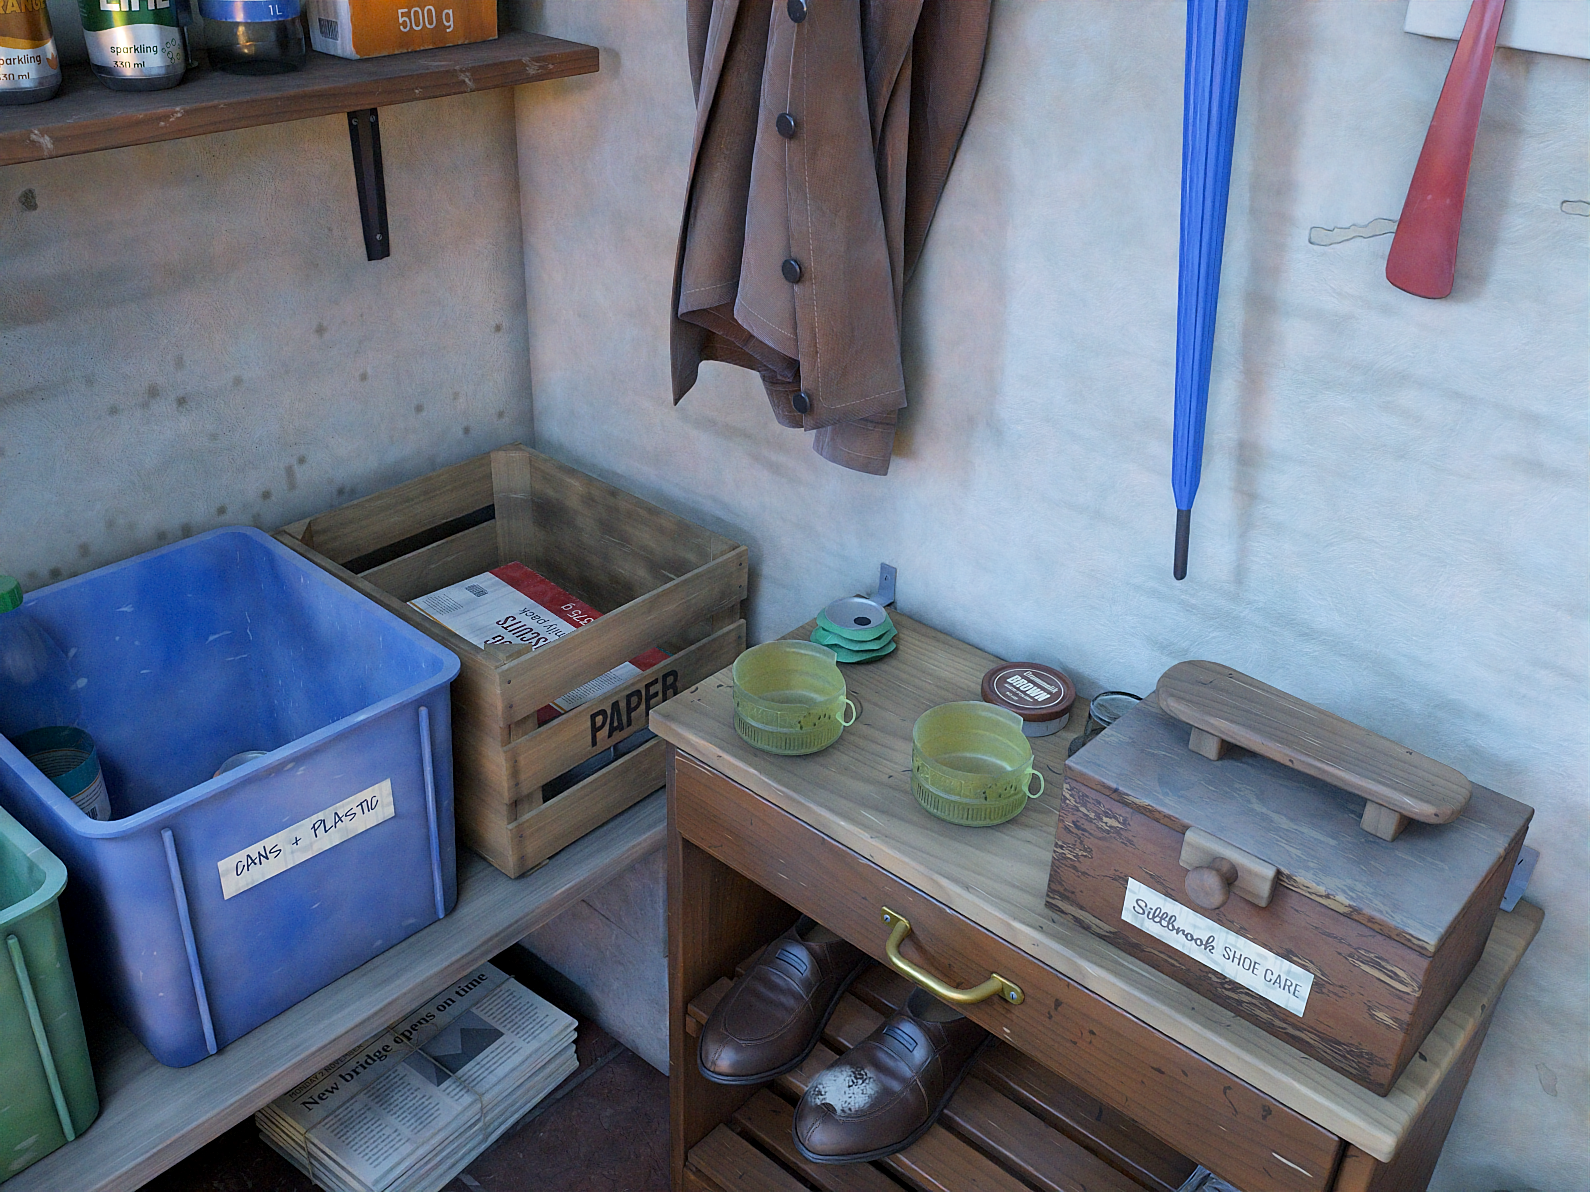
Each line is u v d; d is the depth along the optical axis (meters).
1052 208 1.134
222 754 1.468
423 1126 1.519
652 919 1.568
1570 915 1.065
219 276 1.332
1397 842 0.915
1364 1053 0.903
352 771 1.164
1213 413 1.107
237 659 1.444
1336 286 1.010
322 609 1.332
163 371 1.324
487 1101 1.565
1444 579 1.035
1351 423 1.038
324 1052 1.199
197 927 1.110
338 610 1.312
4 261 1.188
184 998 1.129
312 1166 1.533
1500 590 1.011
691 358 1.236
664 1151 1.597
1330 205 0.992
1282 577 1.119
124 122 1.033
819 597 1.474
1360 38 0.941
